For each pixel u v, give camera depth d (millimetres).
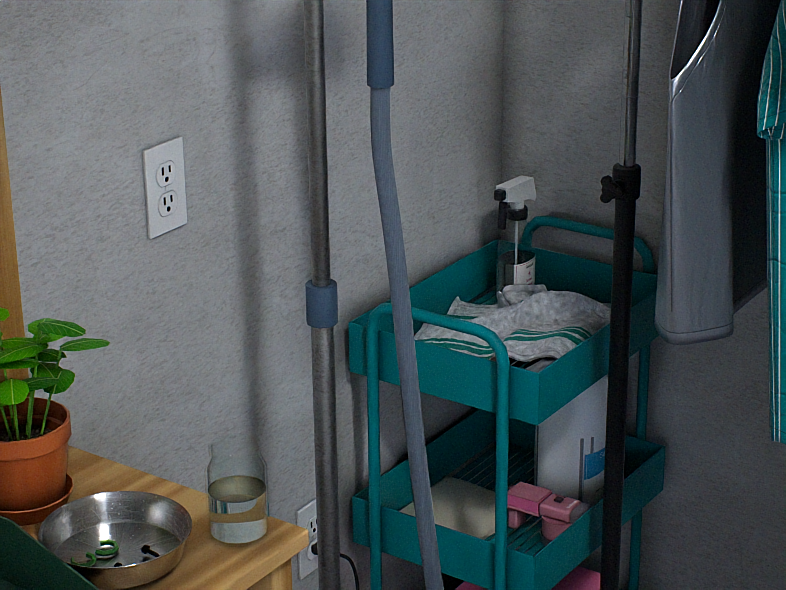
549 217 2825
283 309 2472
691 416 2839
